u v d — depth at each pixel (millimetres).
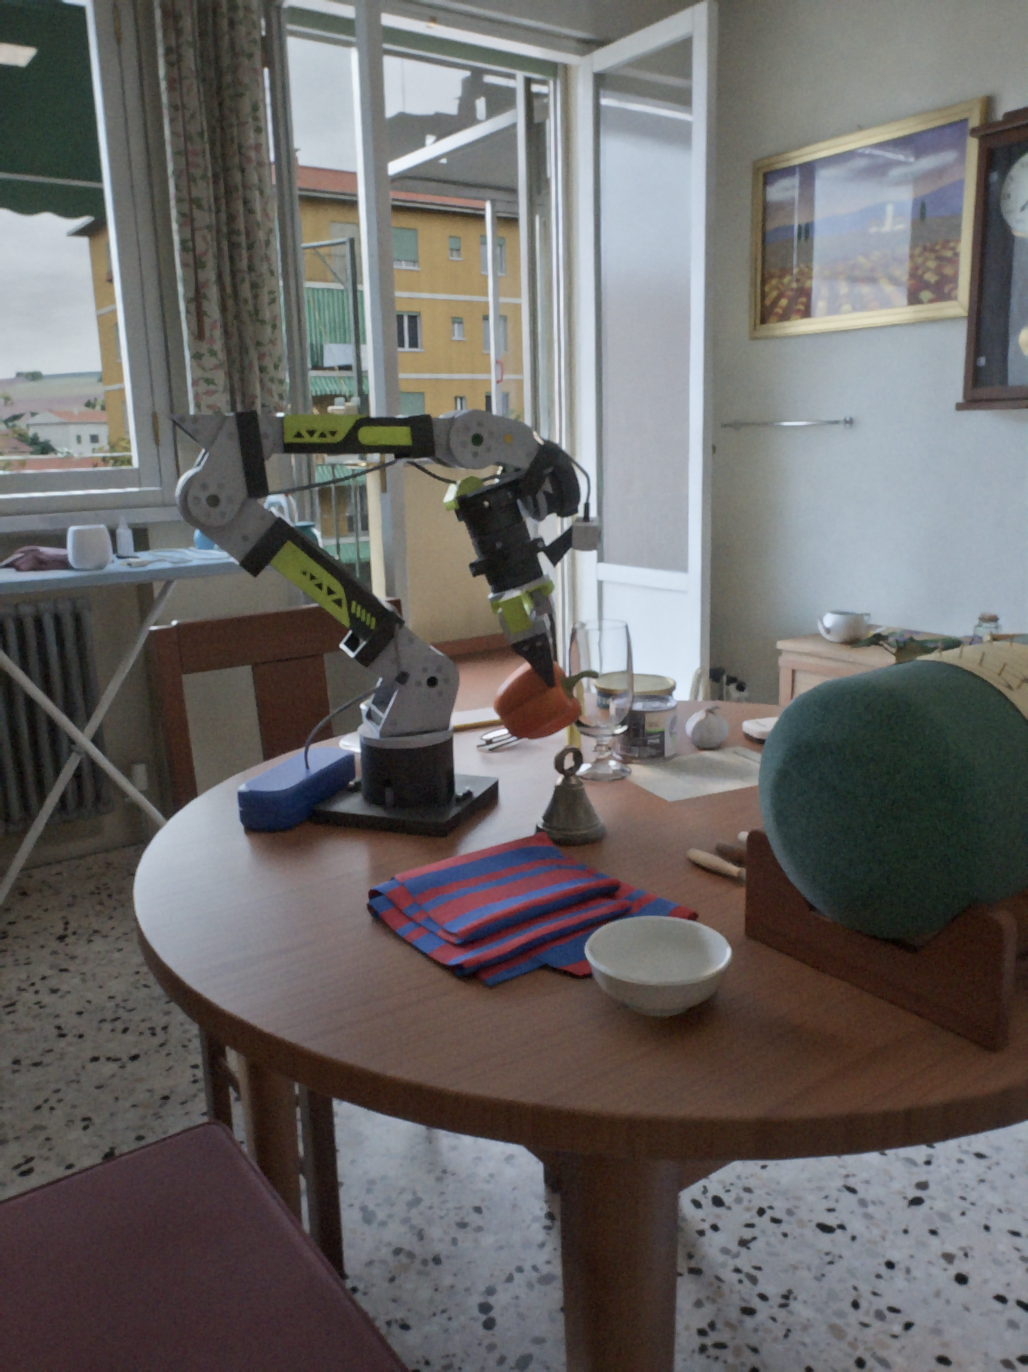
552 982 741
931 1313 1395
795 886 754
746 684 3952
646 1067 640
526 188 4049
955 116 2974
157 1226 914
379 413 2628
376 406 2635
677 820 1041
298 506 3084
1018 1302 1409
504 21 3210
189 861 973
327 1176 1383
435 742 1049
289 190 2876
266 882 922
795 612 3716
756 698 3922
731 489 3870
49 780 2828
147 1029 2122
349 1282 1473
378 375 2605
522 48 3304
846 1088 614
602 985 691
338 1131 1794
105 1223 918
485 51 3416
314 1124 1359
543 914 811
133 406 2791
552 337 3853
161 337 2802
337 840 1014
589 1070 638
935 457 3200
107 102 2638
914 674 689
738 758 1229
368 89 2450
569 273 3727
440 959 766
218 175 2683
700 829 1016
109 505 2797
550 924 789
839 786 669
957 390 3112
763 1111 595
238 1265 871
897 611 3385
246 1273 861
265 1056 693
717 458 3903
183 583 2930
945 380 3137
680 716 1416
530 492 1041
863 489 3420
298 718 1723
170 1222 918
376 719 1071
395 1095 638
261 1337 797
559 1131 606
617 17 3391
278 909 868
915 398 3224
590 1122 601
